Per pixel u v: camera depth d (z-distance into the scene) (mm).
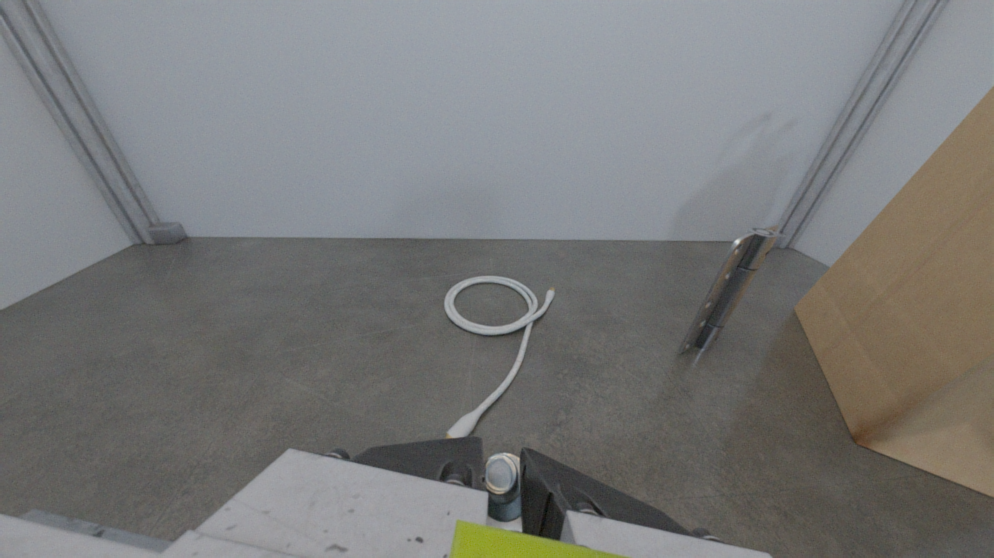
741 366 323
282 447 229
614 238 577
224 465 216
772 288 461
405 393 274
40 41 344
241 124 425
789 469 234
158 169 445
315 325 341
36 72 354
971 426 225
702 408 277
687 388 295
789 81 459
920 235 275
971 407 220
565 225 553
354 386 277
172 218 484
